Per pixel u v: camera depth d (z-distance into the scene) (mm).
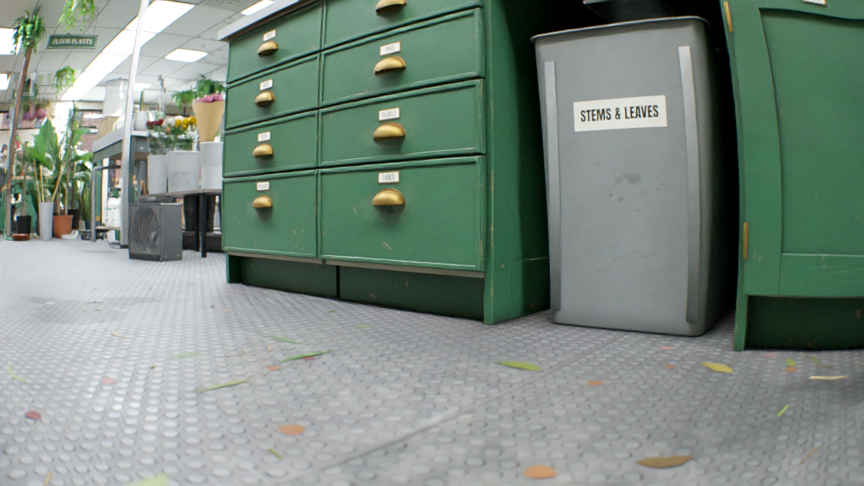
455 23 1205
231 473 456
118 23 5882
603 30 1072
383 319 1264
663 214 1029
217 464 471
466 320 1255
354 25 1410
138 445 480
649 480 440
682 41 967
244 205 1747
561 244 1174
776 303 858
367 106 1382
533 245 1326
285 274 1728
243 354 907
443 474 483
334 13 1461
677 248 1014
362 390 739
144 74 8693
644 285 1062
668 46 988
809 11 700
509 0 1236
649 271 1054
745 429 517
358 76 1401
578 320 1159
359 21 1398
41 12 4439
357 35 1398
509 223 1242
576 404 671
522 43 1280
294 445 539
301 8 1573
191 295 1551
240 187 1761
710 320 1054
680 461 467
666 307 1034
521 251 1284
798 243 780
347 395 715
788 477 362
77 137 5408
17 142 6595
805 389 596
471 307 1286
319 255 1505
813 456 380
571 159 1145
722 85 1079
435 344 1019
